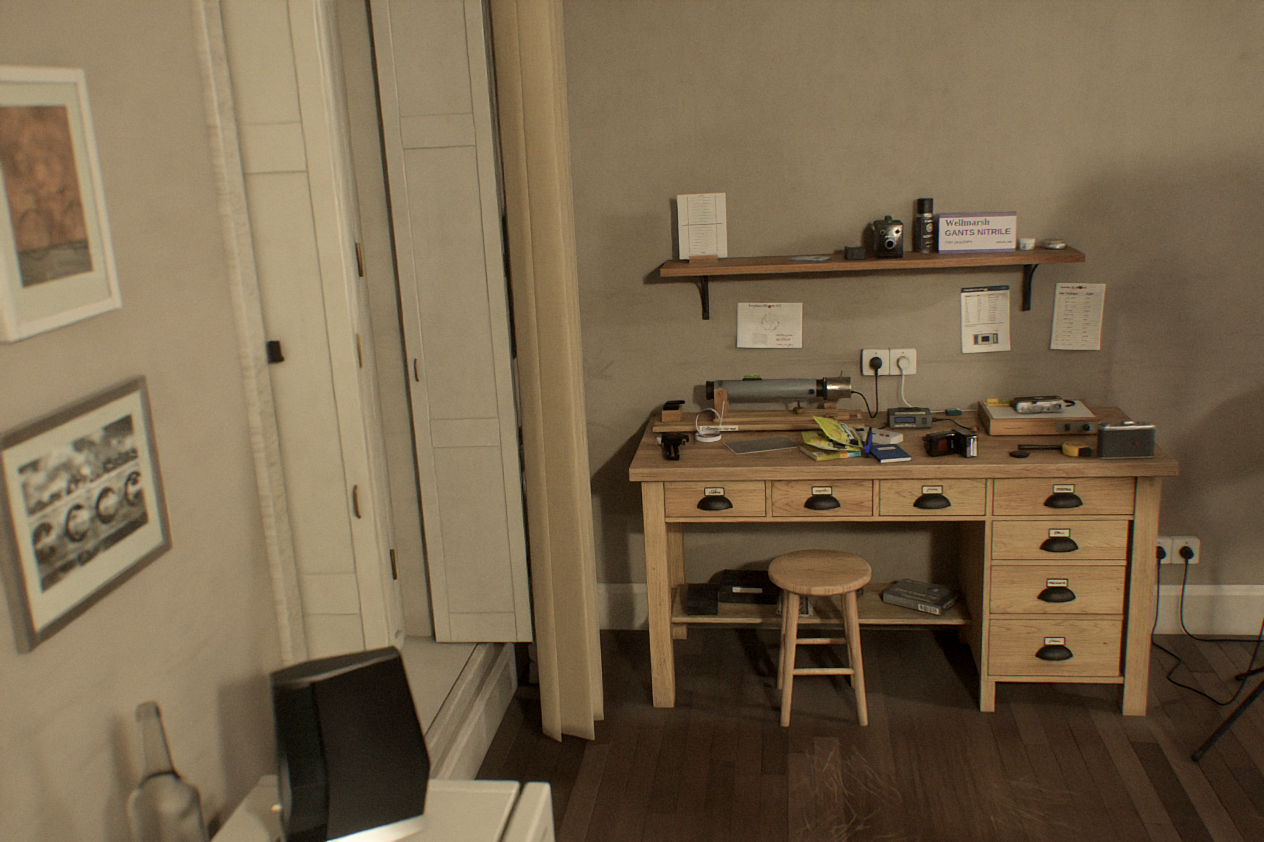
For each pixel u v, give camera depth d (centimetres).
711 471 336.1
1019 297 370.5
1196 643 383.8
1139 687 340.0
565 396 308.4
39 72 142.6
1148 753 322.8
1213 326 365.1
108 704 157.6
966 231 357.9
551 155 293.1
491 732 347.1
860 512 337.9
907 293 374.7
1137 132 353.3
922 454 337.3
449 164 303.0
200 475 183.0
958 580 390.7
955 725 342.3
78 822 150.6
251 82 193.6
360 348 205.0
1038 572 335.6
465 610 335.9
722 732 345.4
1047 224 363.6
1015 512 331.9
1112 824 293.0
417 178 304.7
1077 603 336.5
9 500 135.9
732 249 378.3
